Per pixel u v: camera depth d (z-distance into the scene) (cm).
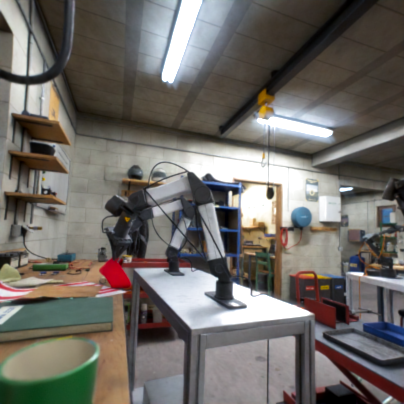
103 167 330.6
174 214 358.3
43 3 176.2
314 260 437.8
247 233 657.9
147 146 352.1
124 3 171.1
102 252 171.4
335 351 121.2
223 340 60.9
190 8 167.1
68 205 309.4
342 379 193.0
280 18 177.2
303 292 376.0
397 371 105.4
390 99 272.2
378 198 727.8
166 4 170.0
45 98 196.0
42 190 145.1
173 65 222.3
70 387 20.4
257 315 69.6
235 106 296.2
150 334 260.8
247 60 218.6
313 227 437.3
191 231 365.7
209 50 208.6
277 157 425.5
